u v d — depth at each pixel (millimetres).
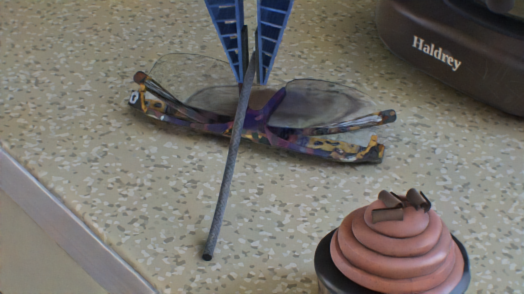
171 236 489
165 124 566
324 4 698
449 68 599
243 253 482
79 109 573
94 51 627
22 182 537
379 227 410
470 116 593
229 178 500
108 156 538
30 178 527
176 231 492
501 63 572
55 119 563
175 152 545
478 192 533
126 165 533
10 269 687
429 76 627
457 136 575
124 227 492
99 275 503
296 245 489
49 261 629
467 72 590
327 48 647
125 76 605
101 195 511
